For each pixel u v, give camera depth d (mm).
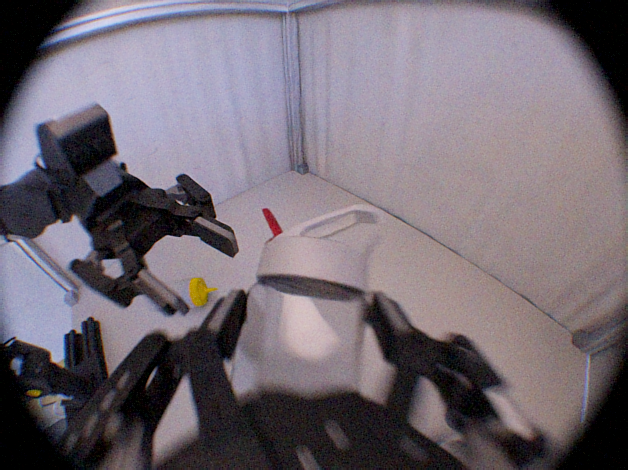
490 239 492
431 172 543
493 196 437
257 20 495
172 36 376
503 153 371
